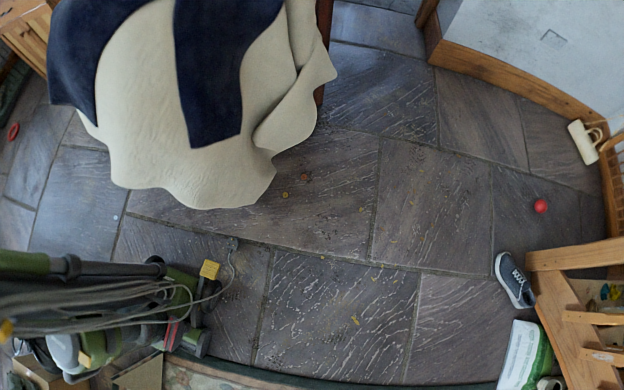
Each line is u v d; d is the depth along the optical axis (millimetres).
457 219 1017
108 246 974
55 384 587
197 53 390
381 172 1072
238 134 572
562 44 775
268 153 960
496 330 885
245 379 836
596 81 837
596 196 1057
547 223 1011
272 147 807
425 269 966
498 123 1159
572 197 1050
